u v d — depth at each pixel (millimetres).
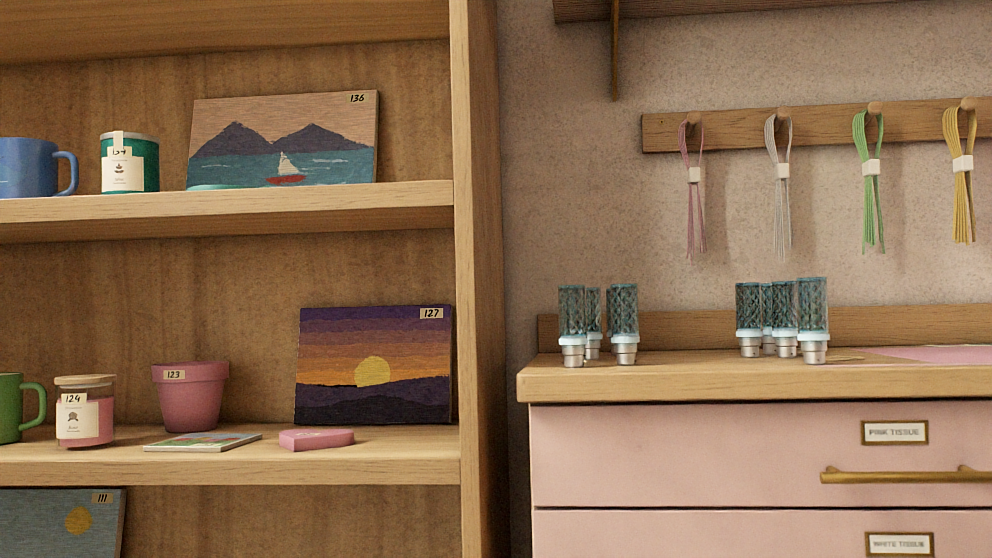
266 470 940
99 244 1318
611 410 851
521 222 1269
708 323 1218
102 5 1098
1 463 976
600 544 848
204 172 1256
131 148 1053
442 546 1242
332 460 932
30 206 982
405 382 1212
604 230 1255
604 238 1254
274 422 1269
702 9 1224
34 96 1339
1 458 996
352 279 1271
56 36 1212
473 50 968
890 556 815
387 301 1264
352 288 1270
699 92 1246
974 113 1137
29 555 1272
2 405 1104
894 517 818
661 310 1242
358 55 1282
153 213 965
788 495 829
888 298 1206
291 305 1280
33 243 1325
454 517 1242
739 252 1232
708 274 1236
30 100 1340
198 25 1182
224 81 1304
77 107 1330
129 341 1307
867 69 1220
